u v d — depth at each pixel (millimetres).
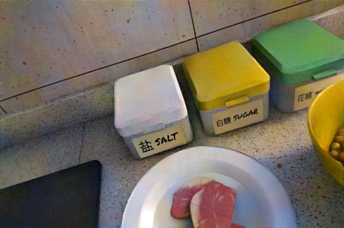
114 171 310
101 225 262
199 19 342
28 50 329
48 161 354
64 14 309
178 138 298
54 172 324
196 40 360
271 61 291
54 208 283
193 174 268
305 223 216
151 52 360
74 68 355
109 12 317
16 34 314
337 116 243
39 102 380
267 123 304
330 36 291
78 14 312
